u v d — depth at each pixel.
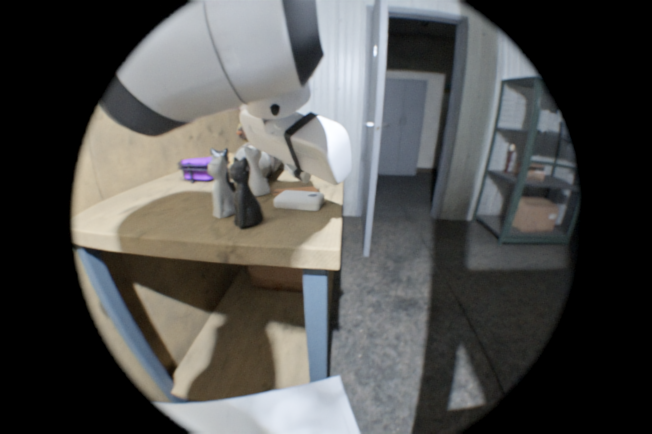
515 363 0.921
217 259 0.334
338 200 0.493
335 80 2.033
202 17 0.108
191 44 0.114
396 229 2.284
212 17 0.108
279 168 0.780
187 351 0.845
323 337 0.416
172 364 0.747
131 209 0.440
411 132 4.157
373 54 1.630
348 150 0.293
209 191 0.551
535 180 1.845
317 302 0.379
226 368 0.755
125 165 0.564
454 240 2.073
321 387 0.248
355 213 2.591
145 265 0.652
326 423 0.211
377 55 1.334
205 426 0.195
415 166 4.413
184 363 0.755
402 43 3.860
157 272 0.704
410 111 4.006
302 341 0.878
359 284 1.520
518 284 1.465
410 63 3.995
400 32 3.738
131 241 0.337
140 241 0.335
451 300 1.365
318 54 0.150
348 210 2.583
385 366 0.986
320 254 0.314
